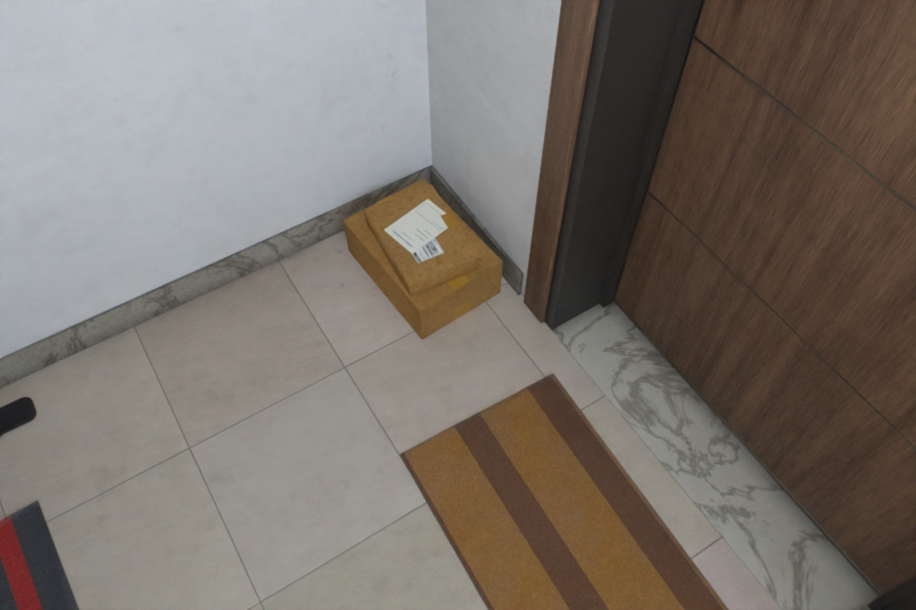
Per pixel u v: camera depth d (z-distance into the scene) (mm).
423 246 1838
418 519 1638
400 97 1861
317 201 1968
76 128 1456
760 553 1590
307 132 1780
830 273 1260
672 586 1549
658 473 1695
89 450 1731
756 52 1186
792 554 1588
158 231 1750
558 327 1909
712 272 1535
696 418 1765
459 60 1676
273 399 1802
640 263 1755
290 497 1667
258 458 1718
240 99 1612
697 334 1683
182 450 1730
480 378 1832
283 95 1665
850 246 1198
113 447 1735
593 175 1471
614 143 1428
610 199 1578
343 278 2002
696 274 1585
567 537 1606
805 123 1165
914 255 1103
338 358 1865
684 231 1555
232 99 1601
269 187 1840
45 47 1316
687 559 1579
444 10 1631
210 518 1641
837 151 1138
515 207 1767
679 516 1640
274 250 1997
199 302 1960
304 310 1945
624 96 1334
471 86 1682
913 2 939
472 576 1561
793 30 1109
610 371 1836
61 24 1302
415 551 1600
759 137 1261
